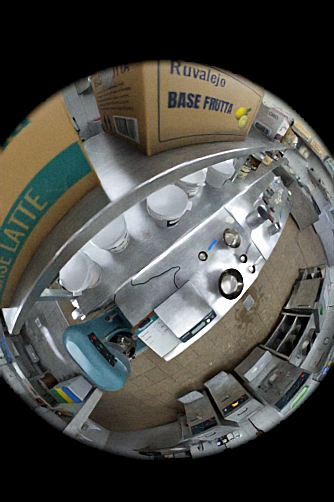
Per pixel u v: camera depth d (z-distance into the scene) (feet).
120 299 2.762
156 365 4.891
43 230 0.322
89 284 1.210
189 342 2.567
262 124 0.565
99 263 1.500
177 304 2.466
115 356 2.028
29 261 0.336
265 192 3.103
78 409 1.791
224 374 4.080
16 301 0.291
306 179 3.816
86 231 0.391
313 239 6.670
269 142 0.694
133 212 1.646
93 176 0.342
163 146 0.410
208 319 2.523
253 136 0.645
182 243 3.045
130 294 2.791
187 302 2.475
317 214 3.883
